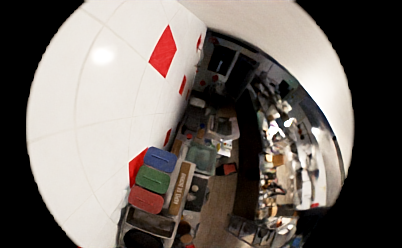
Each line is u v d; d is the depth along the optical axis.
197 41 0.720
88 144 0.124
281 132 1.370
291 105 2.631
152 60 0.263
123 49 0.131
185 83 1.002
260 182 1.313
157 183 0.386
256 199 1.170
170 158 0.469
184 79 0.877
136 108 0.294
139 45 0.168
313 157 1.050
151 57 0.249
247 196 1.439
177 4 0.152
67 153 0.067
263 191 1.206
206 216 1.511
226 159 2.417
